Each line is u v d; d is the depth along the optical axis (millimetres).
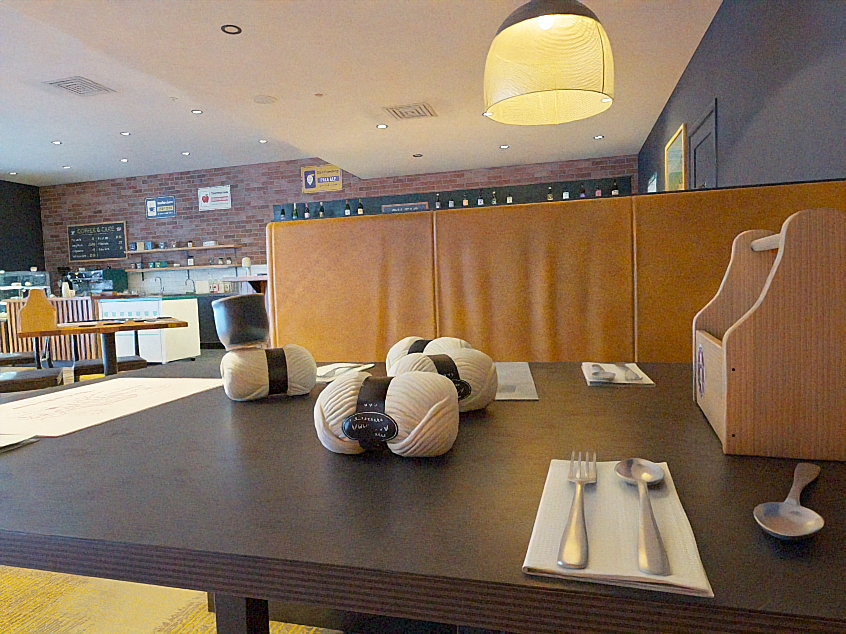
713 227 1543
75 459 600
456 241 1738
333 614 1459
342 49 3829
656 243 1583
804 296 504
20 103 5799
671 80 4676
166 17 3297
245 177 9012
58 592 1697
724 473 487
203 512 442
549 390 879
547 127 5980
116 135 7086
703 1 3340
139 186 9562
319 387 980
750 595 301
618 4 3339
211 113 6351
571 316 1655
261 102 4827
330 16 3357
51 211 10103
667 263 1577
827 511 403
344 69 4183
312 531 401
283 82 4400
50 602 1643
